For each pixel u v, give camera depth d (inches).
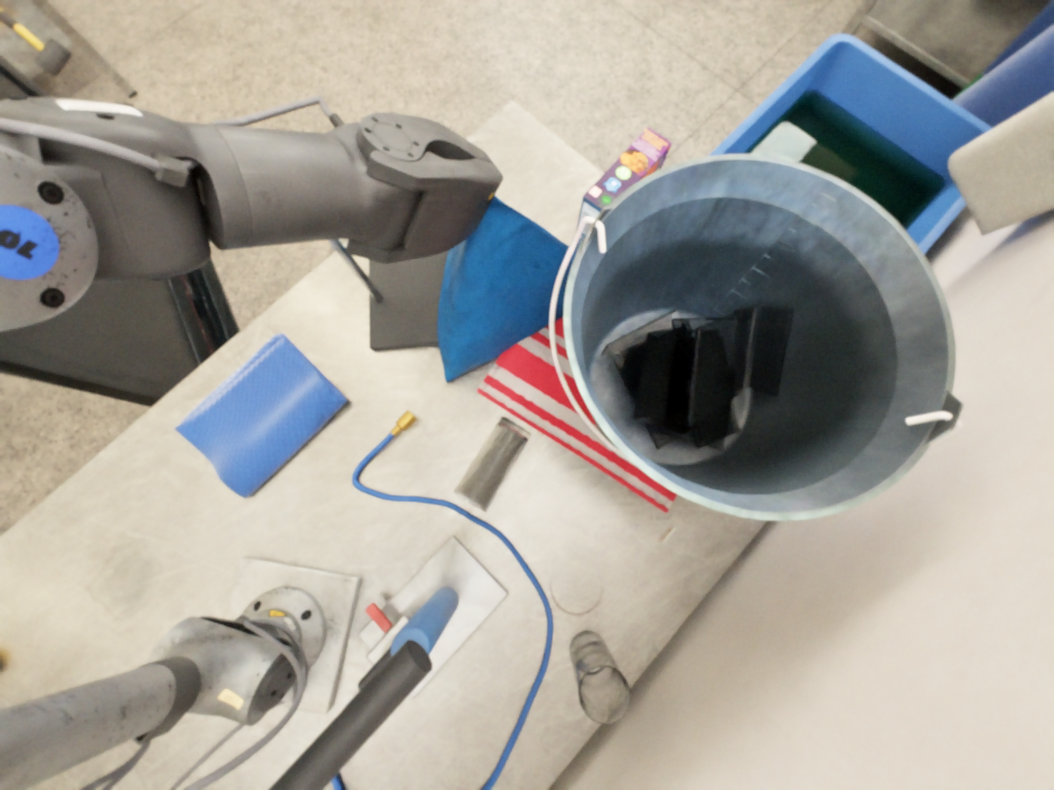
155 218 8.21
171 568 21.34
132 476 22.32
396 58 67.17
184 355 49.08
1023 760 8.41
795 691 13.80
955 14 59.56
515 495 22.02
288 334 23.97
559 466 22.33
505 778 19.34
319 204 10.26
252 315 57.98
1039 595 10.34
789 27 68.13
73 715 9.98
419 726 19.80
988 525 12.79
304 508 21.93
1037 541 11.32
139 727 11.71
